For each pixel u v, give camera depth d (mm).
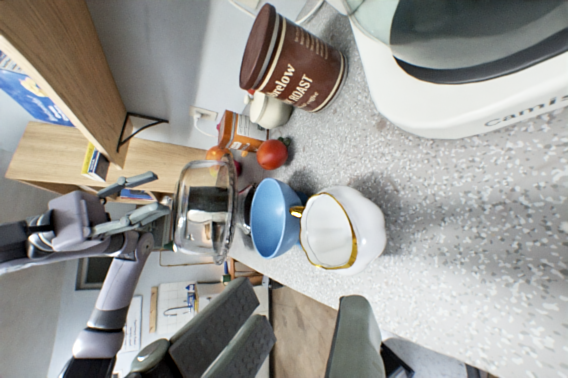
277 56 184
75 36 300
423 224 135
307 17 306
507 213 92
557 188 75
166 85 567
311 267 250
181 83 564
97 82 422
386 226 163
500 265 91
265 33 165
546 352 72
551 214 76
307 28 330
